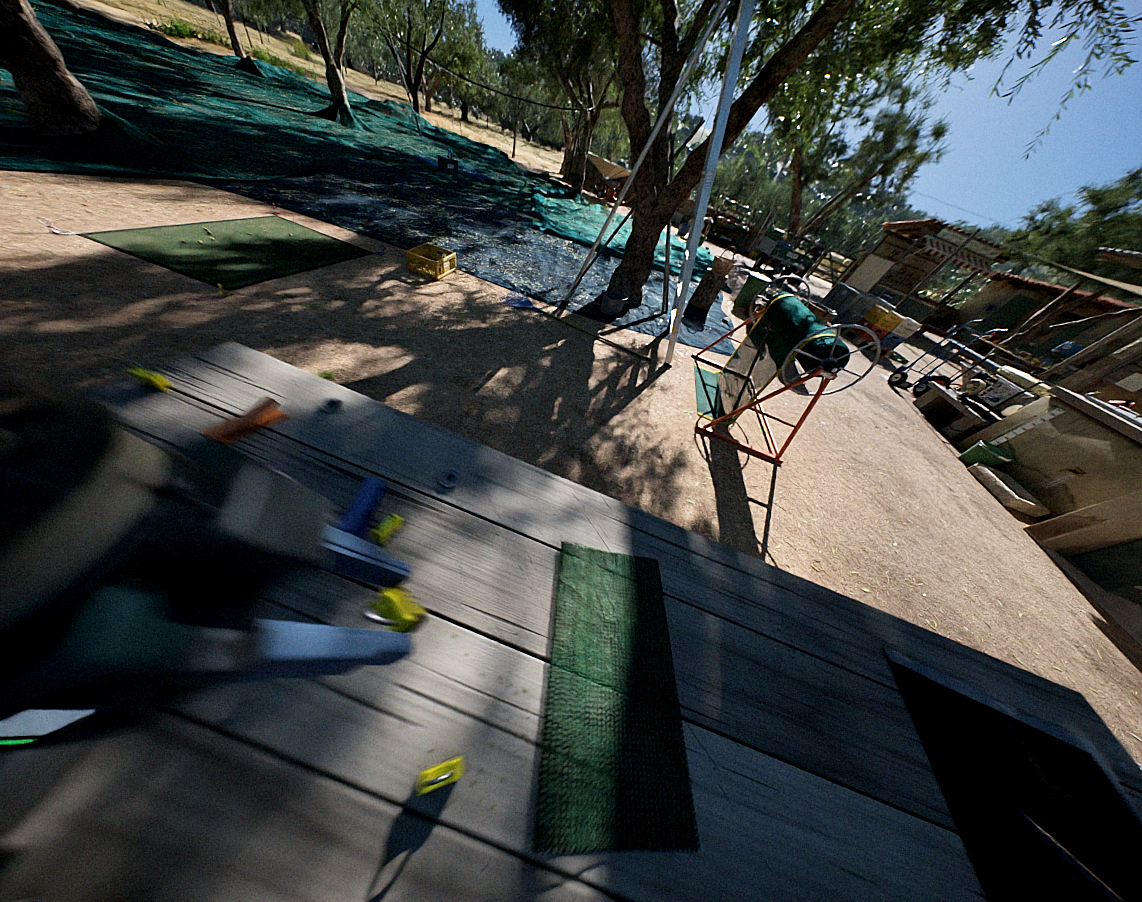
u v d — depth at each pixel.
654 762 0.288
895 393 4.518
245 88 6.633
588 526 0.450
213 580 0.091
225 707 0.240
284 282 2.056
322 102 8.524
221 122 4.272
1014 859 0.315
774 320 2.369
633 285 3.760
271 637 0.110
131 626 0.073
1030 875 0.310
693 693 0.338
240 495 0.092
